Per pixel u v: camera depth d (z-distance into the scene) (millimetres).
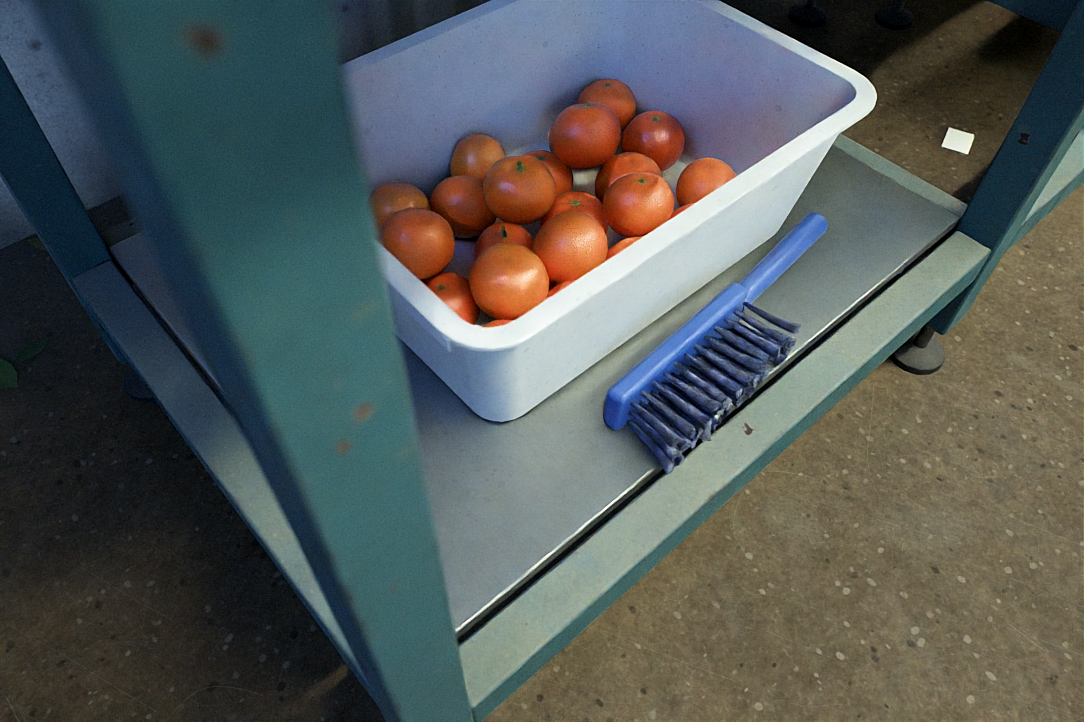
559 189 704
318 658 680
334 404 212
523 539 540
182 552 737
